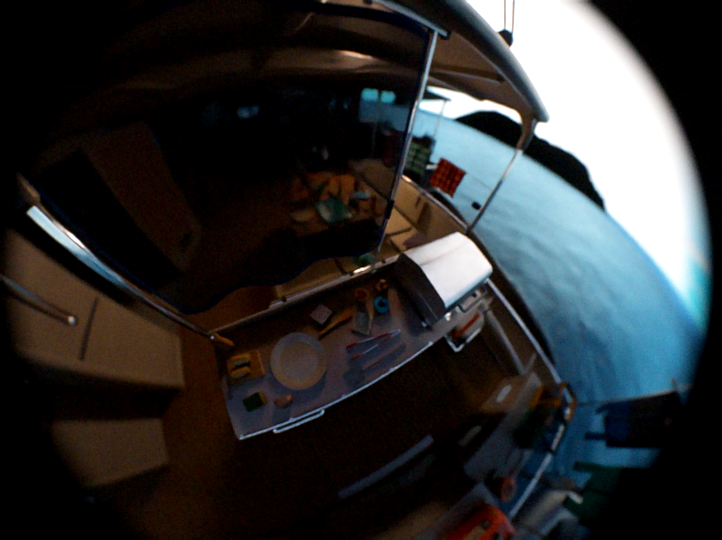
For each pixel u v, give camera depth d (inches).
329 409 50.75
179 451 29.28
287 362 29.13
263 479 32.01
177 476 23.25
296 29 6.23
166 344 45.94
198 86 5.88
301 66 8.95
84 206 4.91
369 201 23.78
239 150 11.08
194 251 16.99
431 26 7.35
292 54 7.76
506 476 23.23
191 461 28.70
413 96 13.77
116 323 26.24
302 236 24.80
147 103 5.00
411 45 8.57
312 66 9.34
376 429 47.58
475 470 26.22
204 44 3.97
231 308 67.93
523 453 26.57
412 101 14.30
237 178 12.85
